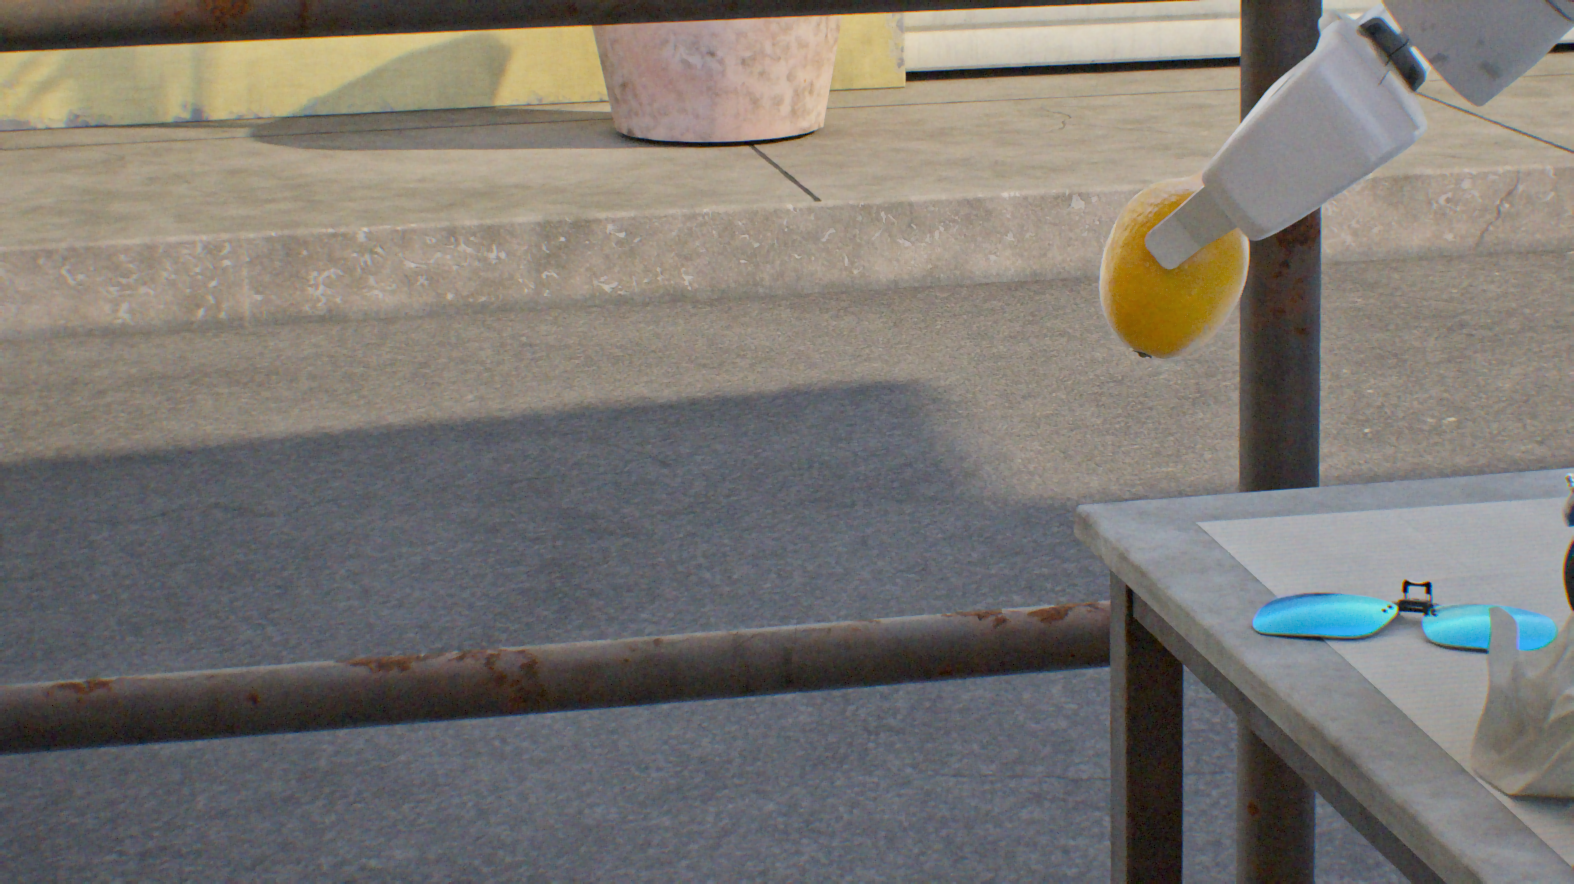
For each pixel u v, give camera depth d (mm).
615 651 2011
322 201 5308
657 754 3213
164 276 5052
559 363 4814
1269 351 2054
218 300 5076
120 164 5678
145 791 3127
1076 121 5964
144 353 4914
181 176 5553
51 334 5032
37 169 5644
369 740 3260
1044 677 3421
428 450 4345
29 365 4849
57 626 3627
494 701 1993
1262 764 2104
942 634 2047
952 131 5877
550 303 5184
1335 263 5425
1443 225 5470
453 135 5916
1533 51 1447
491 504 4088
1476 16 1431
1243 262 1506
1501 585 1661
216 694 1958
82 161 5715
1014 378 4686
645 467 4248
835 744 3234
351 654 3523
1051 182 5376
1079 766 3164
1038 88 6349
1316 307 2058
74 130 6043
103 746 1958
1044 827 3012
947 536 3926
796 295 5243
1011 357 4811
